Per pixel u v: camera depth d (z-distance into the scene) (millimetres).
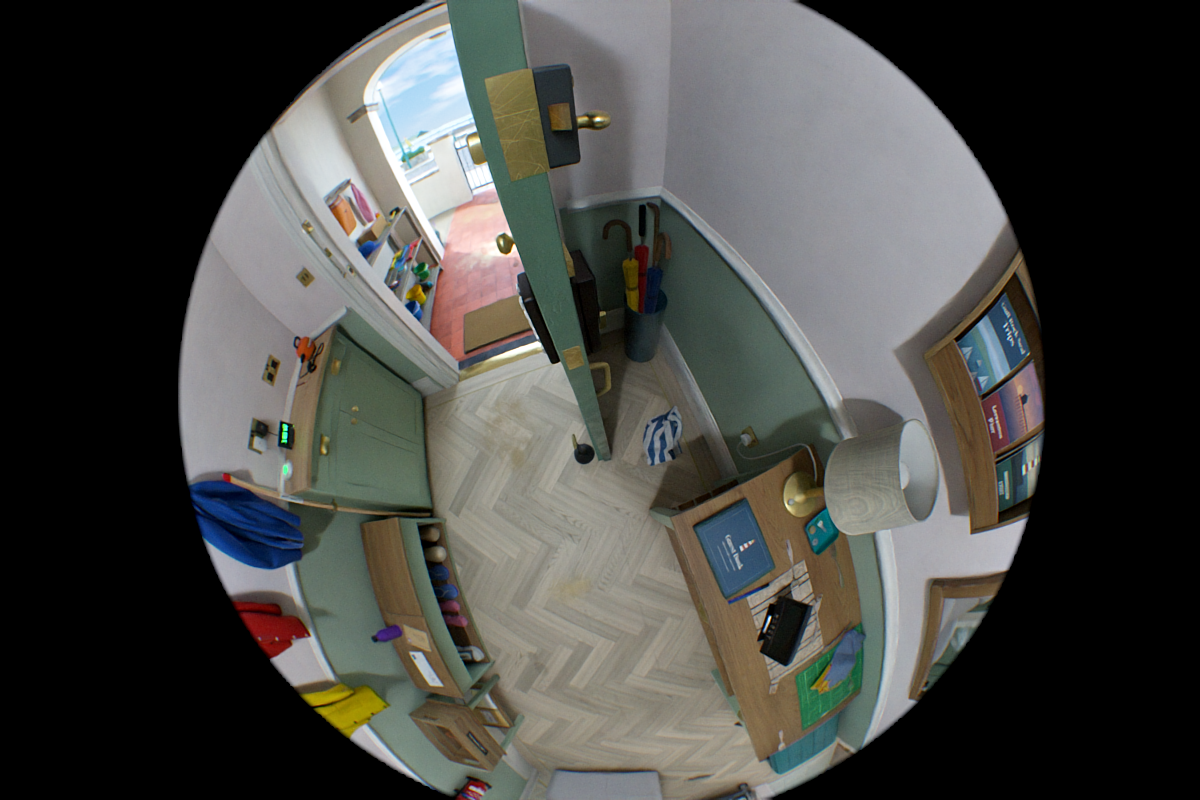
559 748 535
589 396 563
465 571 1154
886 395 350
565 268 252
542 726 655
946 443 196
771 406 801
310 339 658
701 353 1209
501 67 60
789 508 541
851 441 359
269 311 428
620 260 1261
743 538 521
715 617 457
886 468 236
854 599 395
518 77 73
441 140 1926
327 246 490
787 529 533
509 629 1013
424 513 1220
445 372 1527
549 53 286
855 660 253
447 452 1458
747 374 892
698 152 597
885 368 341
